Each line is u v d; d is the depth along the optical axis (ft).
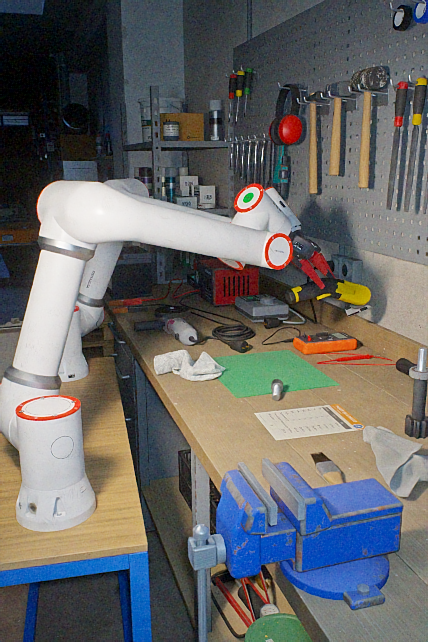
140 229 3.783
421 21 4.843
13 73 33.284
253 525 2.548
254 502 2.592
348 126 6.298
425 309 5.588
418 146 5.240
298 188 7.534
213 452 4.103
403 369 5.502
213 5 10.445
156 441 8.307
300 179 7.460
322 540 2.742
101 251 6.383
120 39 12.205
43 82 37.112
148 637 3.738
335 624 2.572
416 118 4.986
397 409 4.781
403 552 3.039
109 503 4.011
